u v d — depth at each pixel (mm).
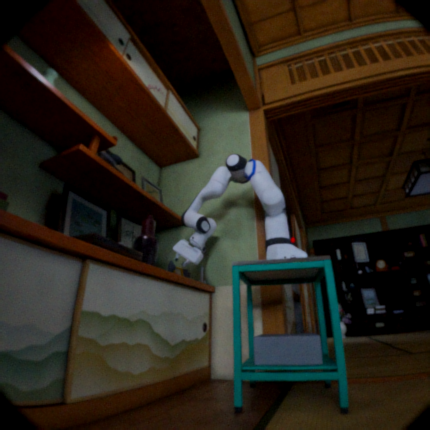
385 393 835
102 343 725
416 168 3171
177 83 2423
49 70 1014
